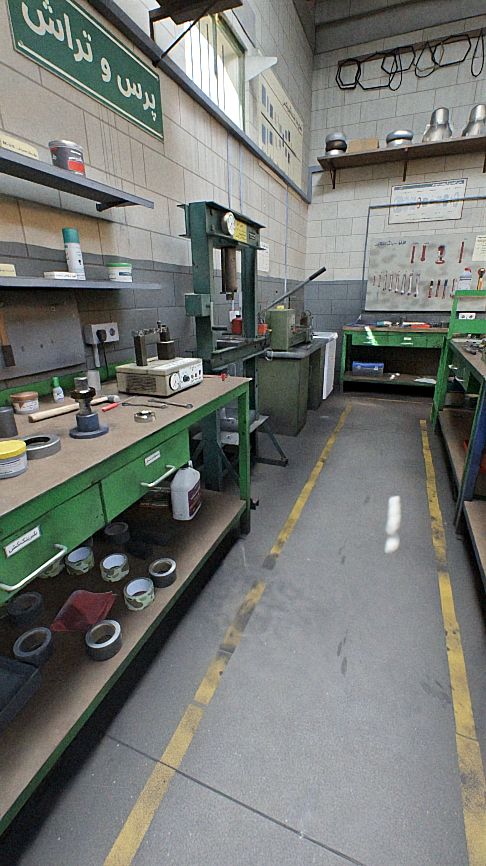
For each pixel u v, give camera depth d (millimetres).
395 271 4748
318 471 2805
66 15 1424
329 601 1613
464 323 3265
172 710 1194
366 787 1002
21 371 1398
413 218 4531
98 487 935
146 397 1477
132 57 1759
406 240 4598
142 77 1835
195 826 932
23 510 740
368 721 1157
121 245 1847
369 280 4890
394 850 888
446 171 4278
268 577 1754
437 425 3545
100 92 1612
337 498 2430
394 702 1211
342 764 1052
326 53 4335
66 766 1054
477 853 882
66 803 976
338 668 1323
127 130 1795
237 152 2885
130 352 2001
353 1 4104
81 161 1360
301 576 1758
